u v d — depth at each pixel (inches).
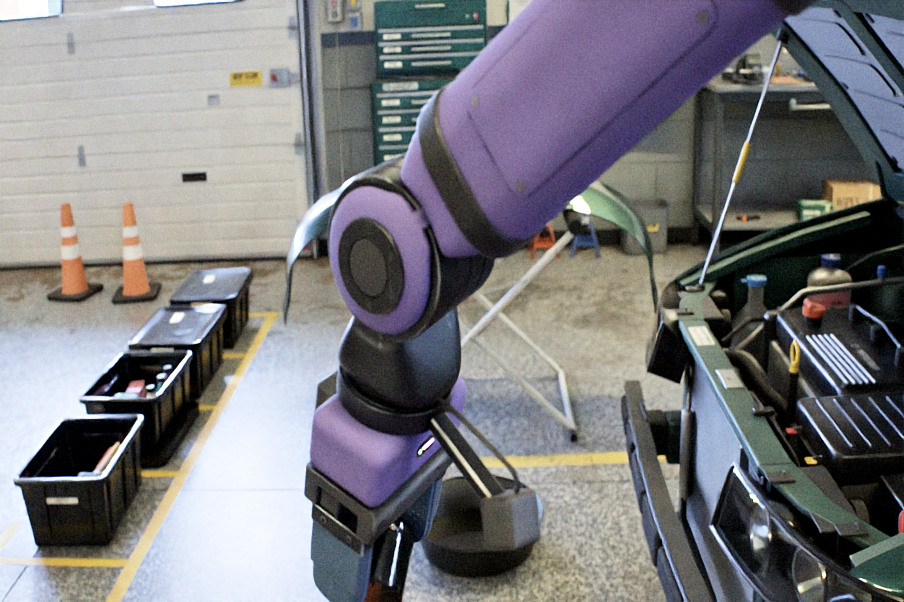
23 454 140.27
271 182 229.68
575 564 110.34
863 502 61.04
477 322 187.18
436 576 109.35
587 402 151.27
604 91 15.21
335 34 222.95
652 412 99.58
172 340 155.97
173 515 123.35
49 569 111.73
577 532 116.66
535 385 158.26
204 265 231.61
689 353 91.21
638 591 104.78
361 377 20.20
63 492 113.89
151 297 207.53
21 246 234.63
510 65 16.11
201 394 158.56
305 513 123.23
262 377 165.65
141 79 224.08
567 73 15.49
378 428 20.30
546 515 120.68
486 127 16.67
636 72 14.81
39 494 113.52
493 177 16.92
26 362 175.66
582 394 154.16
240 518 122.41
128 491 124.51
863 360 80.09
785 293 103.84
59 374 169.66
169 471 134.65
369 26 222.36
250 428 147.05
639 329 180.04
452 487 121.61
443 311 19.07
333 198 140.14
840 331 86.63
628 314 187.89
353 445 20.06
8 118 226.82
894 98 78.58
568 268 217.52
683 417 90.52
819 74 93.72
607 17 14.80
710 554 84.26
